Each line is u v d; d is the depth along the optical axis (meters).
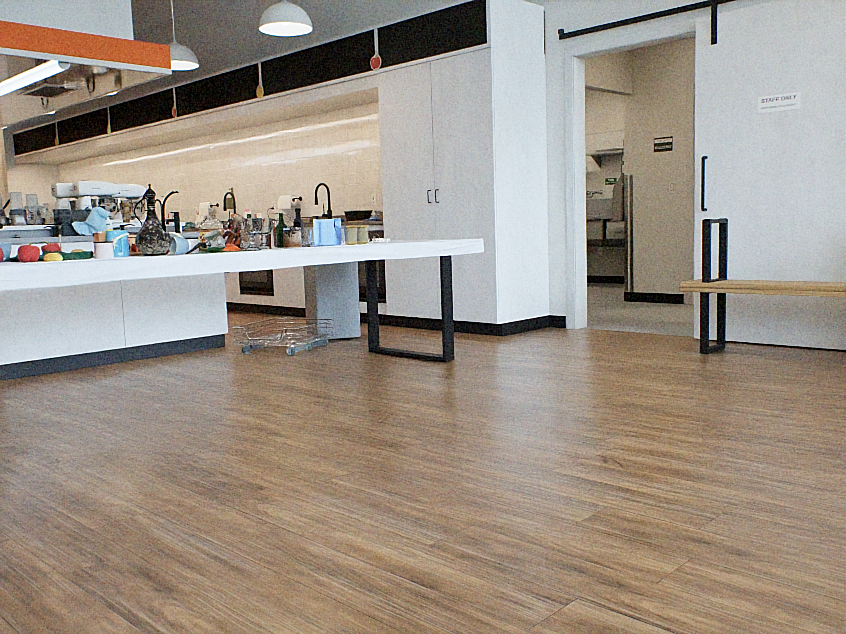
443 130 6.117
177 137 9.829
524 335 6.003
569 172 6.130
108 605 1.846
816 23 4.756
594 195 10.619
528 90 6.057
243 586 1.921
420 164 6.326
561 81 6.109
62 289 5.035
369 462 2.898
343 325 6.078
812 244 4.903
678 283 7.791
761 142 5.052
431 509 2.398
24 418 3.795
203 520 2.370
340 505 2.459
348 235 4.405
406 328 6.645
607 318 6.860
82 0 5.707
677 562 1.973
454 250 4.884
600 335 5.871
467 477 2.689
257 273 8.326
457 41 5.935
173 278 5.582
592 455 2.892
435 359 4.992
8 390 4.511
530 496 2.482
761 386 3.952
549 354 5.111
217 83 8.696
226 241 4.180
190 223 9.359
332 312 6.035
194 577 1.980
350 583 1.918
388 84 6.483
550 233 6.328
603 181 10.502
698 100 5.309
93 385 4.576
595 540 2.125
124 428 3.532
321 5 7.970
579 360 4.856
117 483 2.752
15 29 5.259
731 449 2.908
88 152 11.232
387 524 2.289
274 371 4.831
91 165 12.053
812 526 2.170
